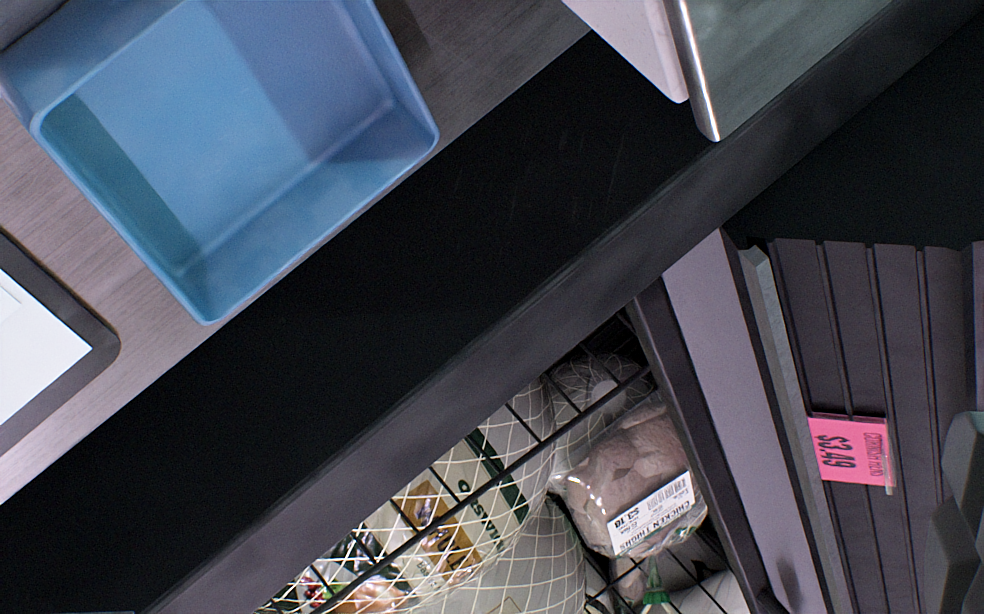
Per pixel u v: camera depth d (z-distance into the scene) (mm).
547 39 700
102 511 758
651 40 595
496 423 1382
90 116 572
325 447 745
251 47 596
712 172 773
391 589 1391
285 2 592
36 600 747
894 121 816
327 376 760
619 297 796
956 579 130
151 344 675
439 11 649
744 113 616
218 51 588
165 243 636
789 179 816
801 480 1050
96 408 680
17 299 606
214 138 615
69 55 526
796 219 806
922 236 787
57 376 646
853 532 1142
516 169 782
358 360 759
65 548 754
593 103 788
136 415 774
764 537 1237
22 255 595
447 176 789
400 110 657
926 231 788
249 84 608
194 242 646
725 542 1190
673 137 770
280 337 774
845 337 884
